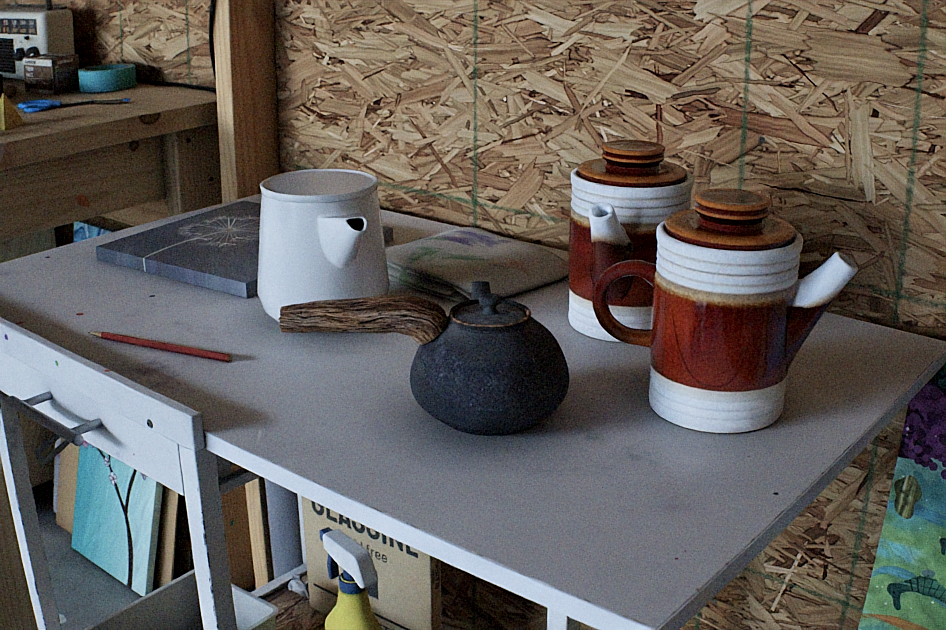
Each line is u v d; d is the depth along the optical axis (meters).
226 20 1.565
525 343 0.843
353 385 0.955
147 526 1.930
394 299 0.852
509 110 1.399
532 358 0.839
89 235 2.097
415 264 1.200
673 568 0.686
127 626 1.437
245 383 0.957
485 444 0.851
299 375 0.974
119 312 1.124
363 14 1.512
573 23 1.302
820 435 0.861
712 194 0.866
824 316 1.118
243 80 1.610
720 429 0.864
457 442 0.854
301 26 1.597
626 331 0.918
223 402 0.919
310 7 1.575
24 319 1.103
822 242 1.175
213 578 1.028
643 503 0.765
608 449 0.843
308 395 0.935
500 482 0.795
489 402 0.827
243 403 0.918
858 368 0.989
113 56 1.928
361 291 1.052
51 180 1.543
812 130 1.147
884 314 1.149
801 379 0.966
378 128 1.552
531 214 1.421
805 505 0.783
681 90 1.236
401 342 1.049
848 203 1.143
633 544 0.714
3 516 1.550
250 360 1.006
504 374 0.828
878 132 1.099
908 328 1.135
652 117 1.270
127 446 1.058
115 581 1.996
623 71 1.277
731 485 0.787
